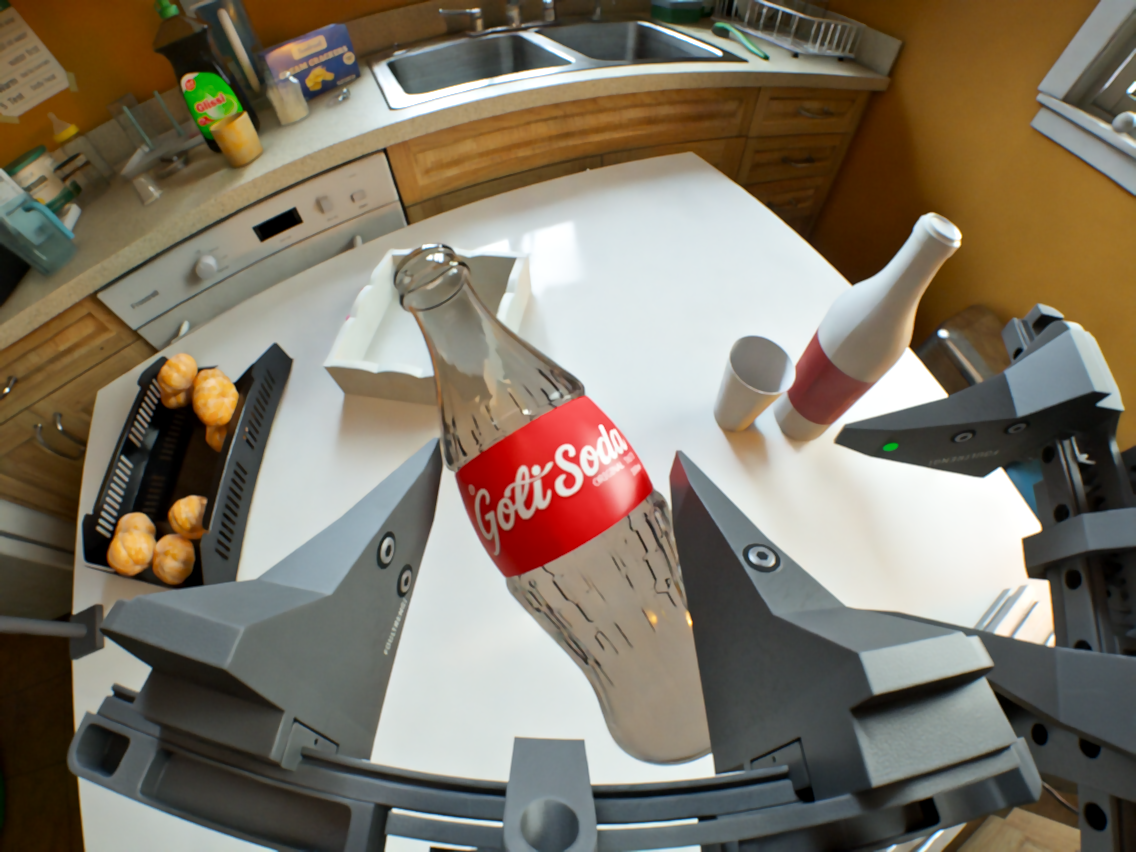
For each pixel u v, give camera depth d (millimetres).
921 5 599
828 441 451
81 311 510
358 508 85
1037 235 625
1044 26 431
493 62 860
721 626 83
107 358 606
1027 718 68
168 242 502
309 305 578
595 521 101
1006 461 103
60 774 746
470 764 313
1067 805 170
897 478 424
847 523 404
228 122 503
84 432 687
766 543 81
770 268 585
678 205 659
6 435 566
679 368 501
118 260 470
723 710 79
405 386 457
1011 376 87
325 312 568
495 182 761
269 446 468
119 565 327
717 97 745
